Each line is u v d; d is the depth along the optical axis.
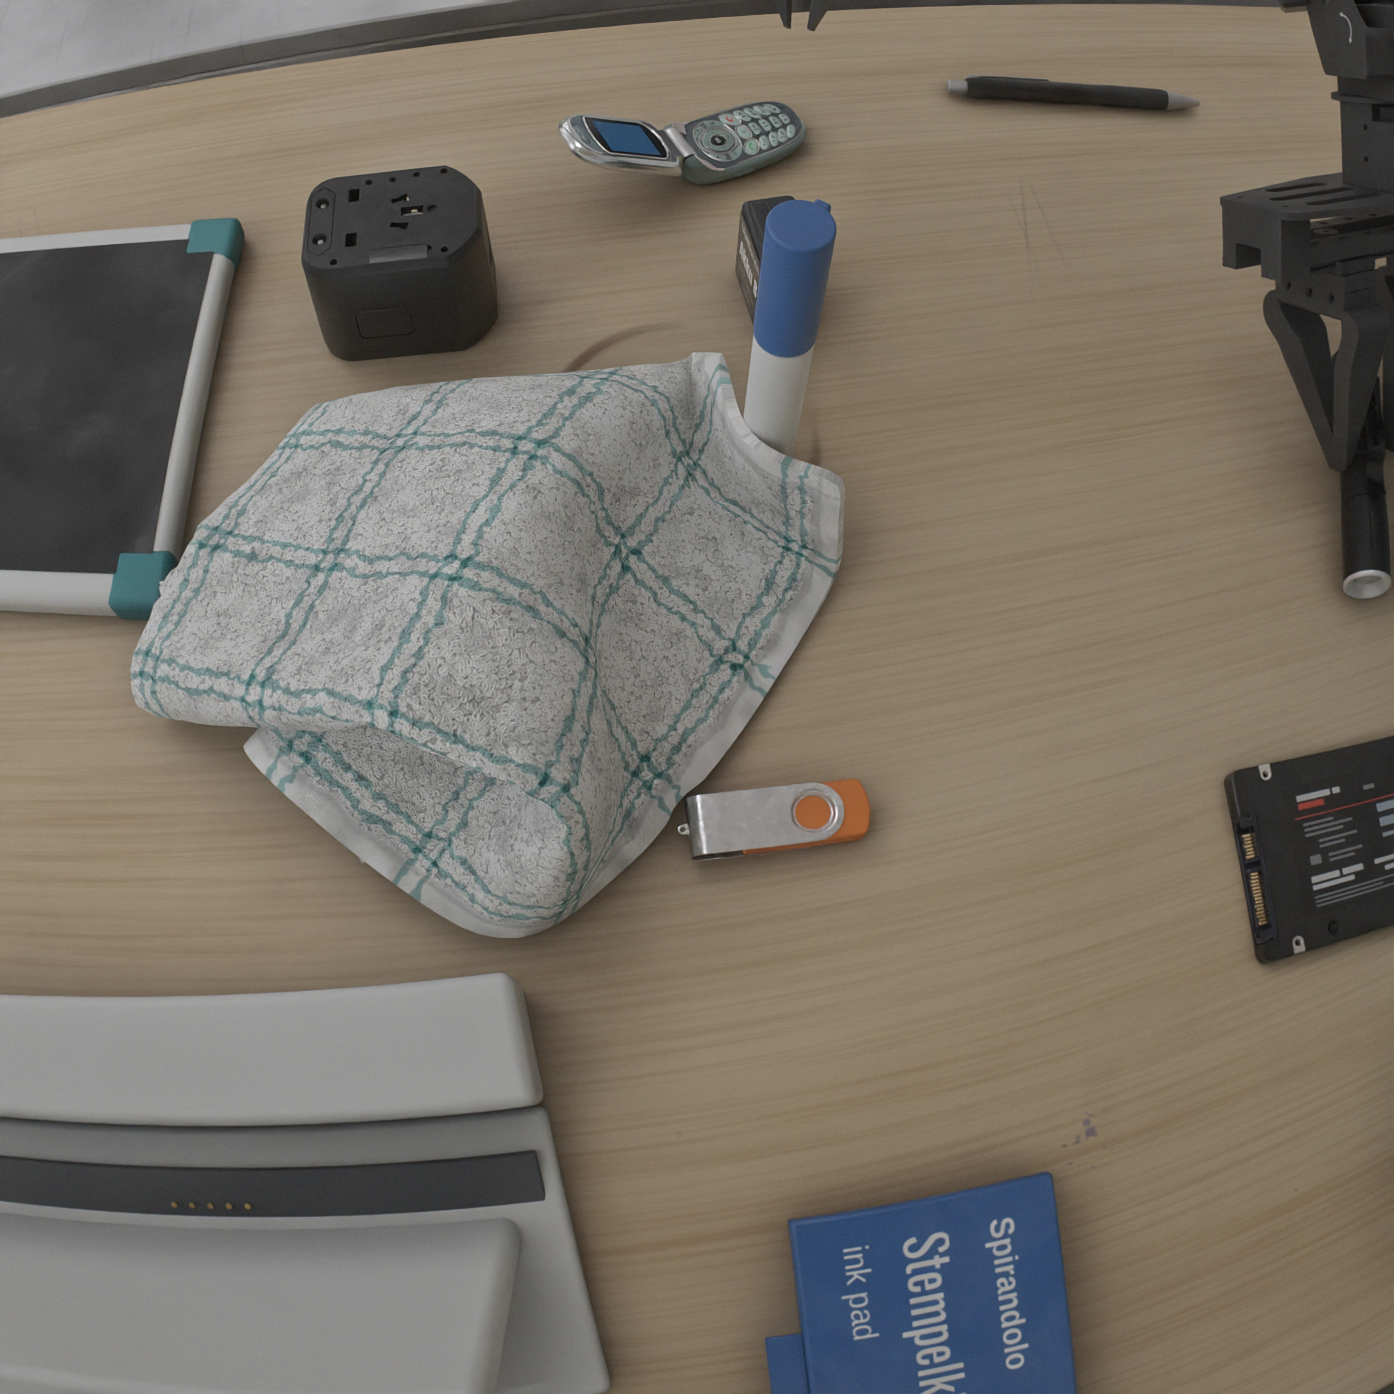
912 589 0.392
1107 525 0.408
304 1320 0.183
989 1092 0.291
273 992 0.302
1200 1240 0.254
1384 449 0.401
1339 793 0.338
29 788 0.333
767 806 0.337
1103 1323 0.240
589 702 0.313
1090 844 0.338
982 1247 0.249
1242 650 0.378
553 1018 0.304
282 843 0.331
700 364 0.408
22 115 0.526
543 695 0.302
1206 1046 0.295
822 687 0.371
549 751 0.294
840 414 0.434
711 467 0.404
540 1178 0.264
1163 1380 0.224
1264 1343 0.227
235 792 0.340
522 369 0.442
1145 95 0.537
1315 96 0.563
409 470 0.360
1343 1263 0.241
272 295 0.459
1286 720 0.361
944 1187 0.273
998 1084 0.292
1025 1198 0.258
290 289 0.461
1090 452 0.426
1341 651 0.377
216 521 0.368
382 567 0.333
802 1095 0.292
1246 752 0.355
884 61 0.555
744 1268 0.258
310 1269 0.216
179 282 0.445
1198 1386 0.221
